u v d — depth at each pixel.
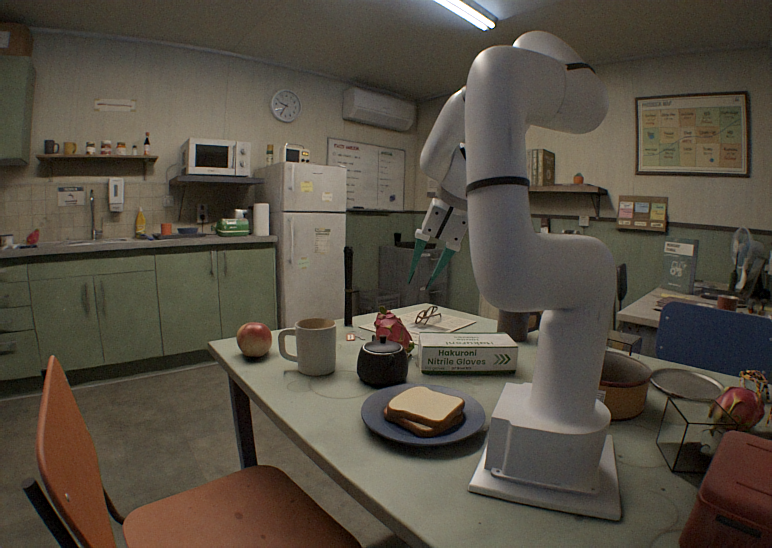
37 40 1.700
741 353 0.856
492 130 0.322
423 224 0.682
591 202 2.814
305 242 2.770
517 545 0.307
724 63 1.866
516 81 0.313
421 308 1.294
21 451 1.195
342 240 2.990
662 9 1.657
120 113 2.225
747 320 0.852
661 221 2.366
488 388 0.673
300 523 0.654
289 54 2.811
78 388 1.877
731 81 1.859
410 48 2.729
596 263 0.352
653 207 2.431
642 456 0.429
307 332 0.697
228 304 2.477
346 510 1.235
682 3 1.539
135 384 2.058
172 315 2.220
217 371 2.397
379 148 3.866
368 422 0.515
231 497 0.704
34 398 1.656
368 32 2.460
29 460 1.157
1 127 1.505
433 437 0.504
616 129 2.571
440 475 0.425
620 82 2.477
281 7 2.048
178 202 2.636
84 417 1.590
